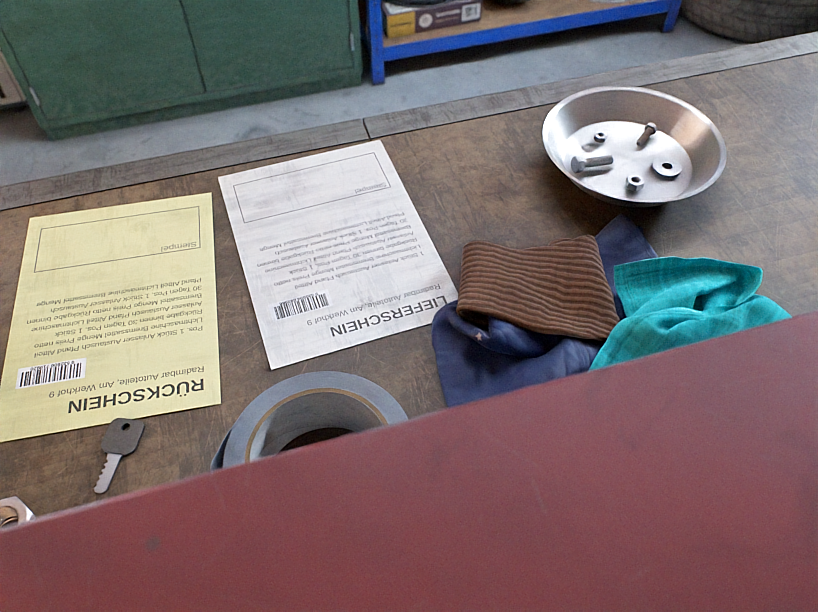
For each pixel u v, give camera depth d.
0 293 0.541
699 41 2.271
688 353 0.251
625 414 0.236
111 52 1.829
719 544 0.210
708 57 0.725
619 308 0.524
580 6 2.178
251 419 0.423
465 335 0.510
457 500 0.218
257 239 0.573
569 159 0.613
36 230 0.580
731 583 0.203
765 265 0.554
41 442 0.464
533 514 0.216
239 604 0.200
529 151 0.639
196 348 0.508
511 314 0.495
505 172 0.622
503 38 2.144
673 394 0.241
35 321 0.523
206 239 0.573
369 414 0.434
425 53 2.105
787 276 0.547
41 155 1.948
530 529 0.213
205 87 1.981
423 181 0.615
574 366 0.472
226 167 0.628
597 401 0.239
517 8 2.173
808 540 0.210
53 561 0.208
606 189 0.590
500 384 0.481
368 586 0.203
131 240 0.573
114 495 0.441
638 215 0.589
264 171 0.623
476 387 0.481
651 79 0.702
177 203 0.599
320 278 0.547
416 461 0.226
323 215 0.589
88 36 1.781
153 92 1.947
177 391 0.486
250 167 0.627
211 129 2.013
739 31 2.222
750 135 0.651
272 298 0.535
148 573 0.205
